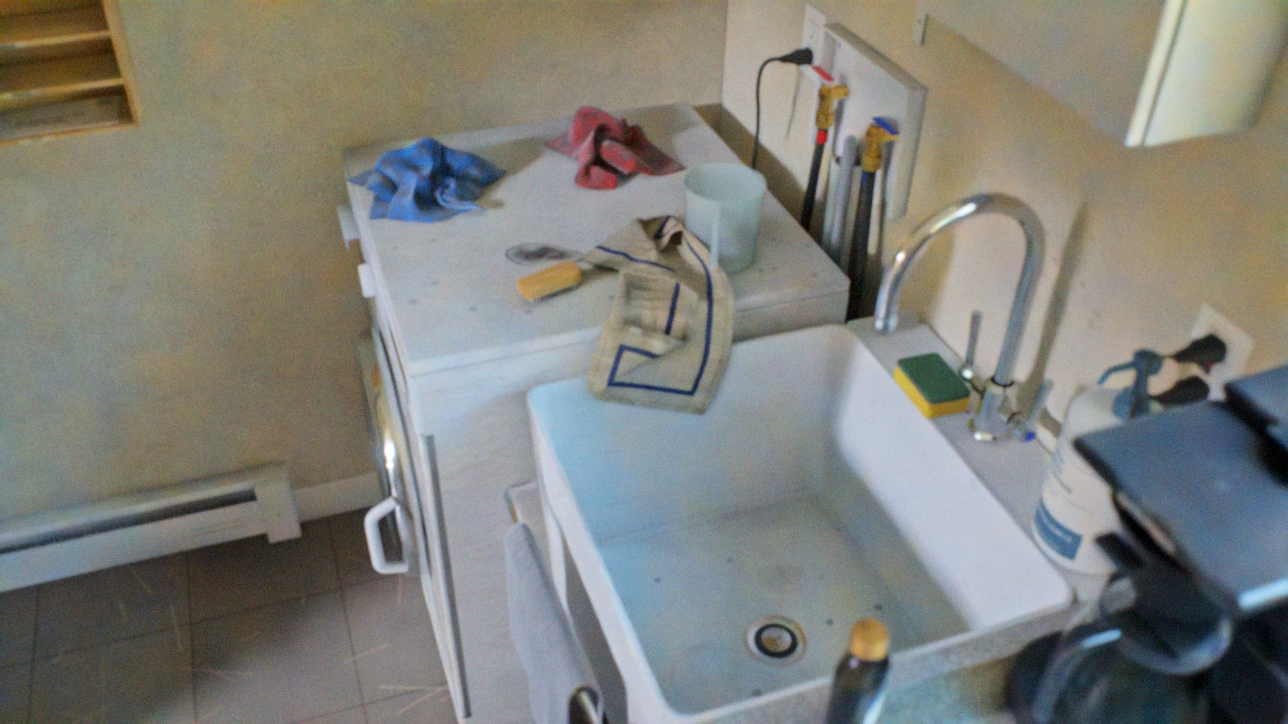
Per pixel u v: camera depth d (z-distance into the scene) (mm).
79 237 1893
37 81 1626
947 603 1447
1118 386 1246
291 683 2101
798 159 1911
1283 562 754
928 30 1464
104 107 1723
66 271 1920
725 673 1482
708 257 1591
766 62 1758
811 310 1628
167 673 2110
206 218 1956
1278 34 934
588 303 1556
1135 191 1160
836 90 1679
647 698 1122
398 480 1726
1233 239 1047
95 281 1950
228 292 2055
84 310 1975
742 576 1620
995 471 1354
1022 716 987
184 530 2261
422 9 1873
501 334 1494
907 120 1509
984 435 1395
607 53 2039
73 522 2175
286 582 2302
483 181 1812
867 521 1622
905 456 1495
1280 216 989
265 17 1790
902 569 1545
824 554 1658
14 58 1682
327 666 2135
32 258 1885
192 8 1741
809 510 1731
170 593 2269
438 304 1547
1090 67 973
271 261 2049
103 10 1658
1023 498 1317
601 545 1662
